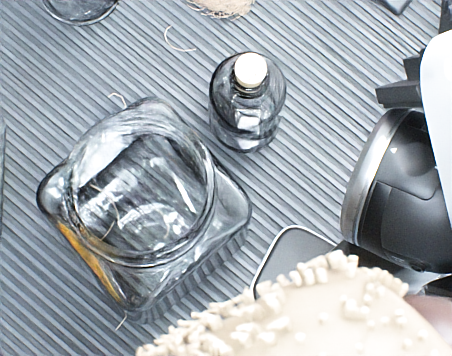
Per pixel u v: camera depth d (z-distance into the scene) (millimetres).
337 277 182
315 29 744
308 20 745
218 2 731
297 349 170
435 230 402
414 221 403
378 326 171
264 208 722
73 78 736
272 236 719
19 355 704
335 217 722
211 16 745
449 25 371
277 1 747
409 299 179
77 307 710
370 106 735
